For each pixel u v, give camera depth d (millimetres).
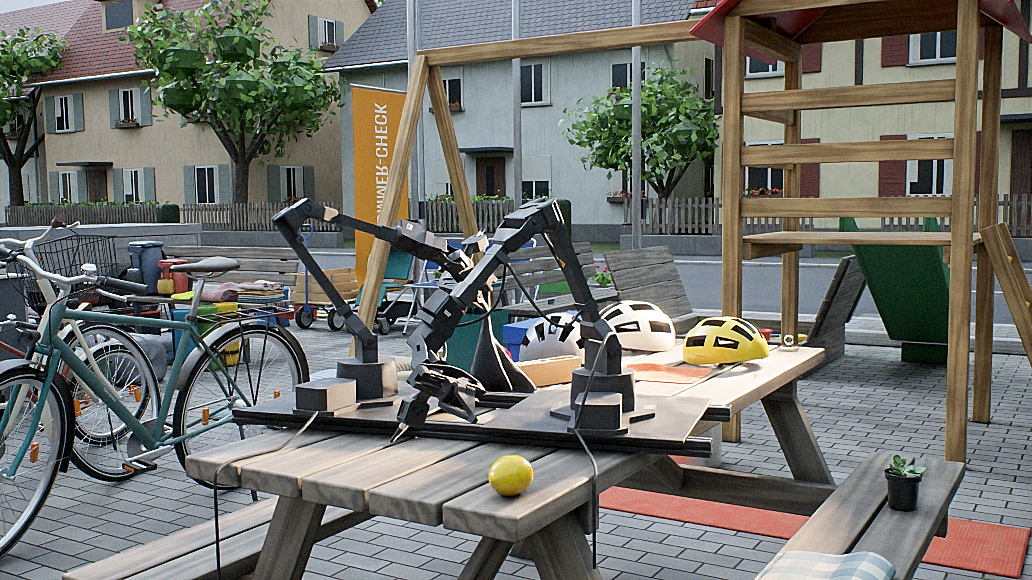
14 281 5643
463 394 1631
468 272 2185
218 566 1700
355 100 8849
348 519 2378
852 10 5310
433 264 8903
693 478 2874
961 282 4169
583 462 1698
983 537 3385
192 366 3772
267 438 1899
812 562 1953
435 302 1738
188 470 1771
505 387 2236
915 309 6277
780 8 4486
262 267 7688
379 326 8706
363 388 2037
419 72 6083
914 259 5656
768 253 4962
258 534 2234
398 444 1840
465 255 2196
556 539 1634
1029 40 4880
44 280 4021
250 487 1690
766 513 3670
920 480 2332
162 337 7343
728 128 4641
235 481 1710
